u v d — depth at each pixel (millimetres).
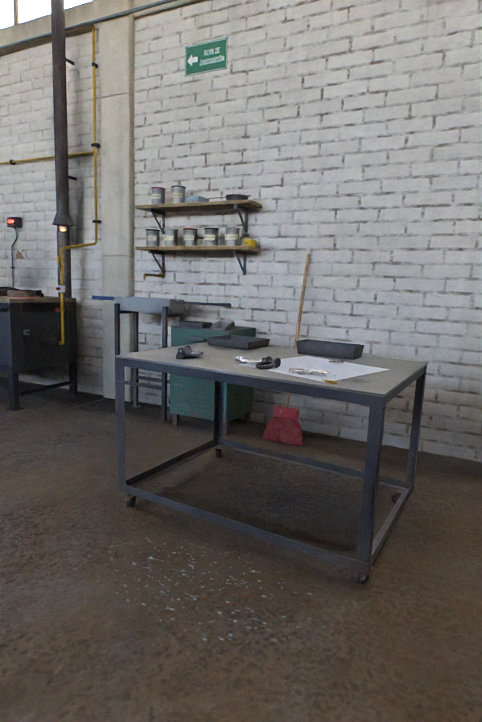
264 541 1889
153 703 1142
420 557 1816
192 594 1550
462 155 2687
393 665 1286
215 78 3301
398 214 2884
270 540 1747
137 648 1312
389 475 2614
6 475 2425
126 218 3743
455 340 2836
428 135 2752
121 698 1153
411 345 2960
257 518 2075
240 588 1590
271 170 3207
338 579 1659
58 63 3658
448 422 2918
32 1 4022
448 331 2847
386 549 1863
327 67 2956
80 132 3897
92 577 1619
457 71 2643
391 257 2942
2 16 4199
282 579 1648
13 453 2731
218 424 2791
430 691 1206
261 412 3502
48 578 1604
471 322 2790
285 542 1715
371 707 1153
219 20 3227
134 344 3760
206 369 1786
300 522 2053
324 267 3134
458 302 2803
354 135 2935
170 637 1358
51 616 1424
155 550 1797
